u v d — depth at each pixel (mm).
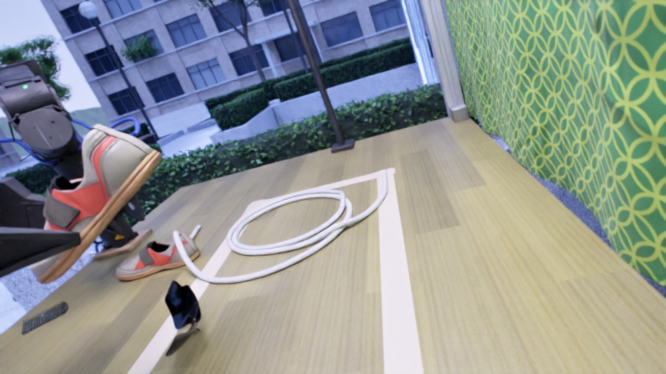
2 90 570
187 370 400
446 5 872
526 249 419
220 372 383
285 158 1719
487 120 800
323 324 405
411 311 384
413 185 676
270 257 584
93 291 663
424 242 495
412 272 443
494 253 430
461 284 399
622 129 302
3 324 2489
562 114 448
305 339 392
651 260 321
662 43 240
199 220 850
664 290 845
